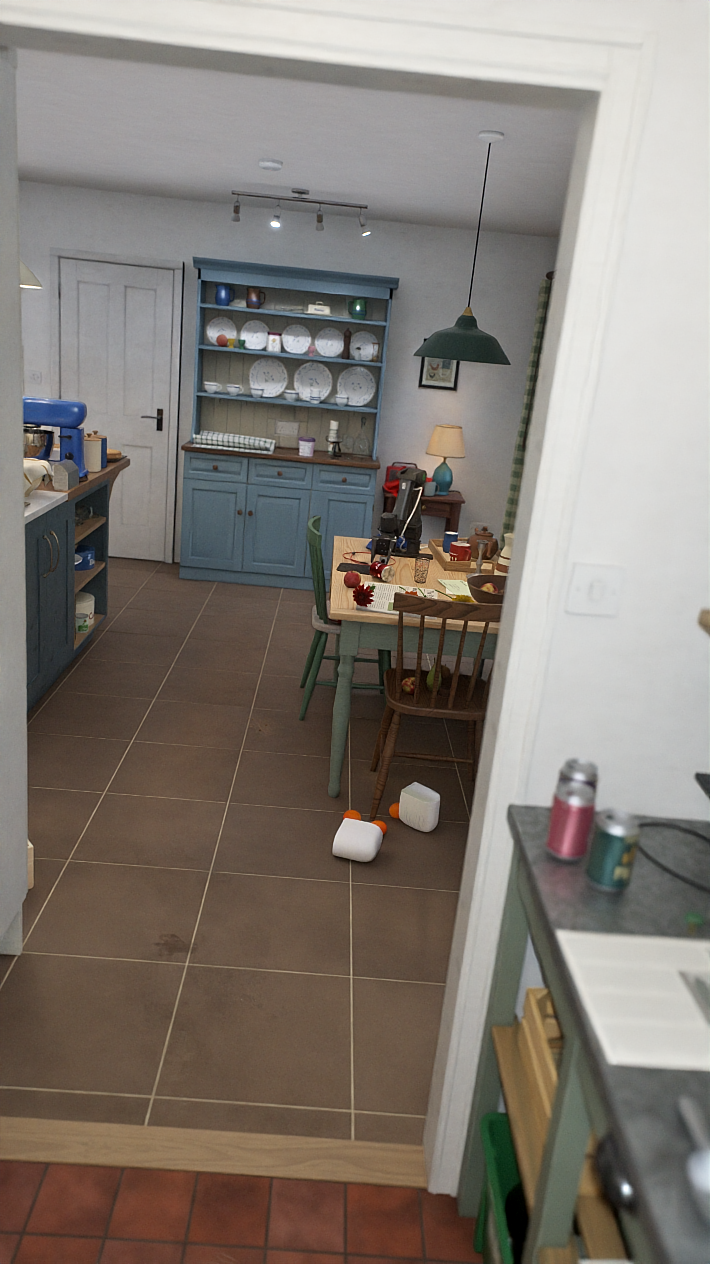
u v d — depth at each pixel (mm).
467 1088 1815
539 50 1280
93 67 2986
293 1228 1797
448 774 3745
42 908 2667
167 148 4235
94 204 5926
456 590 3598
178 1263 1712
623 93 1296
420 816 3243
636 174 1337
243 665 4729
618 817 1379
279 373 6209
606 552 1505
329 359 6000
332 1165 1934
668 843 1545
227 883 2865
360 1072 2185
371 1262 1748
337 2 1257
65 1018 2263
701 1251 842
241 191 5030
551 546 1490
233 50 1281
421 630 3098
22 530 2162
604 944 1259
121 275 6012
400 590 3523
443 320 6139
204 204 5926
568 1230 1299
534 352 5925
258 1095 2092
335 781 3441
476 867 1679
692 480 1470
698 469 1465
